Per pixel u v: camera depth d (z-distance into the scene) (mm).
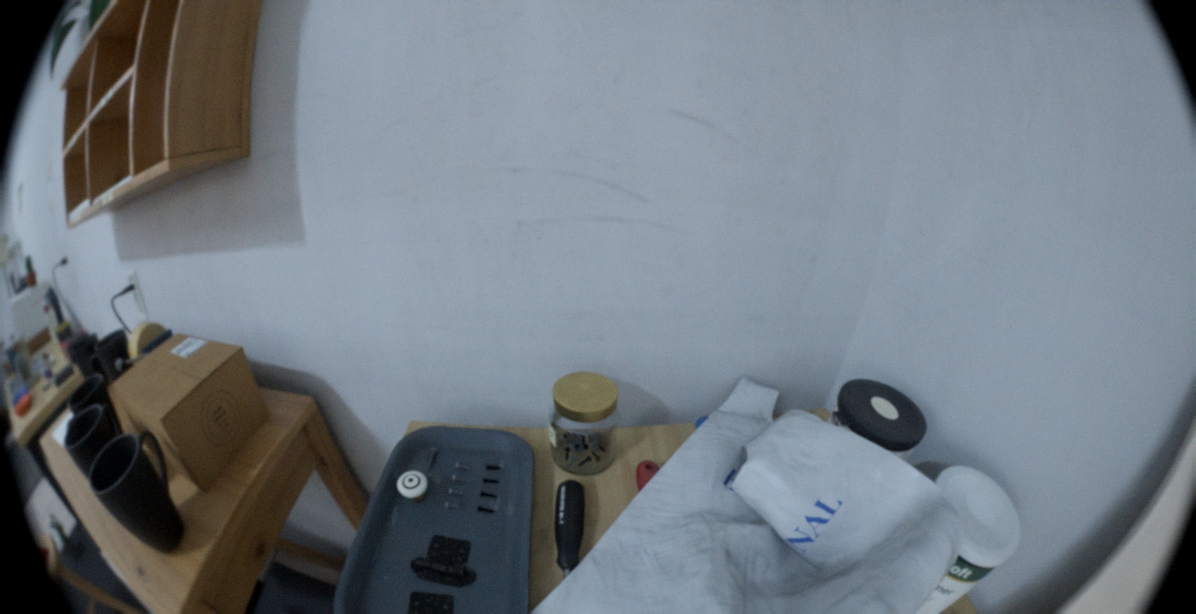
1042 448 141
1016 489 160
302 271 345
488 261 374
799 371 490
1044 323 162
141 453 101
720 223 385
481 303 393
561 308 406
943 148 281
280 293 351
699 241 391
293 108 265
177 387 185
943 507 161
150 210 239
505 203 351
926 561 131
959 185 267
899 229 379
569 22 282
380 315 383
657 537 280
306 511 545
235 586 151
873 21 284
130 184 125
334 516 551
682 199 369
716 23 291
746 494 292
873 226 405
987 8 137
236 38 175
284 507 290
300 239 329
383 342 398
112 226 205
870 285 442
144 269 271
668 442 425
